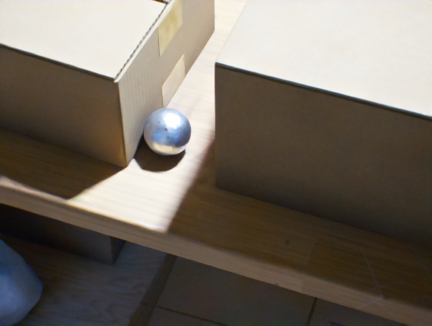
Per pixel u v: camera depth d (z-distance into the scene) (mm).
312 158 854
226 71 815
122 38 888
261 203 918
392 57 813
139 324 1544
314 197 889
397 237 889
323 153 845
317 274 869
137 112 926
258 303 1557
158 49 927
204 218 908
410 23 839
